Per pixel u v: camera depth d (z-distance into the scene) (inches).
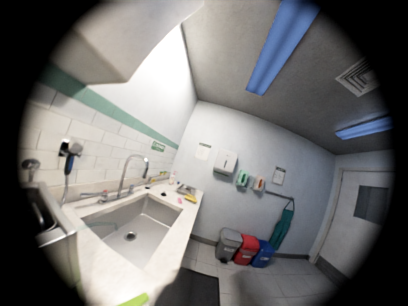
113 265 5.96
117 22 3.29
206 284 23.88
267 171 50.32
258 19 12.23
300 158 49.47
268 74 24.72
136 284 5.37
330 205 41.78
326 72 15.23
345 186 35.83
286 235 44.61
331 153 47.62
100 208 12.28
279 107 38.75
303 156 49.42
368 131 17.94
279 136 51.93
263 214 47.70
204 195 51.24
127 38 4.65
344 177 37.84
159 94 25.01
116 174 19.16
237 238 38.69
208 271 30.01
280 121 48.06
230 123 54.68
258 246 36.46
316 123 34.78
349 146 32.61
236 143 53.19
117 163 18.83
